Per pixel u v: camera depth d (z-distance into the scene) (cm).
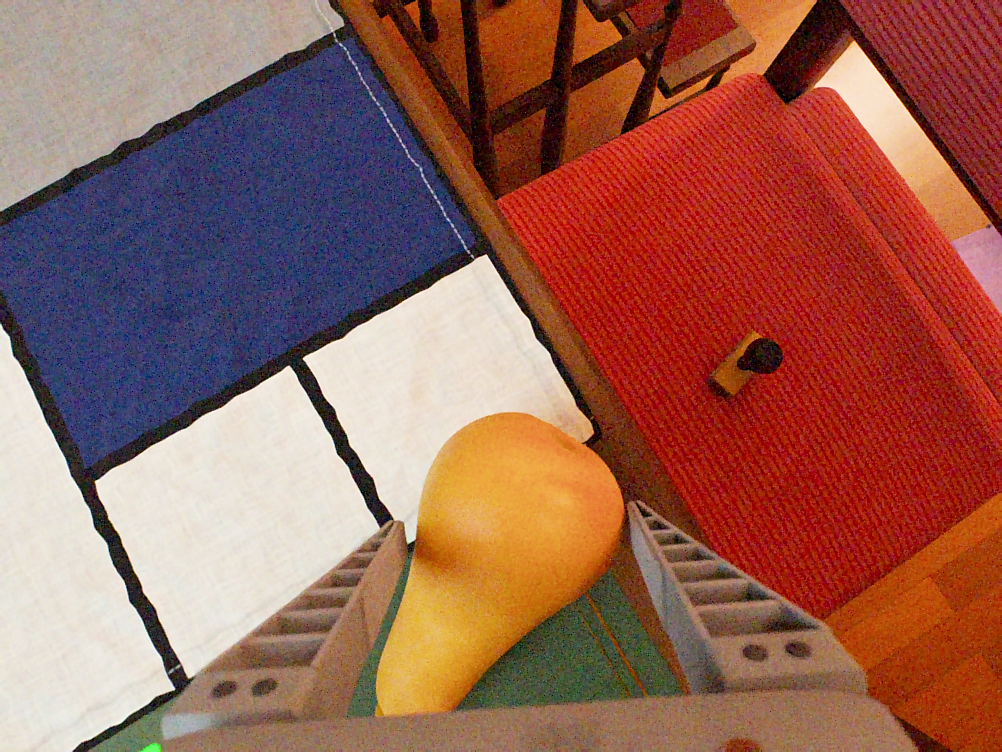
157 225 25.2
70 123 26.0
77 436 24.0
